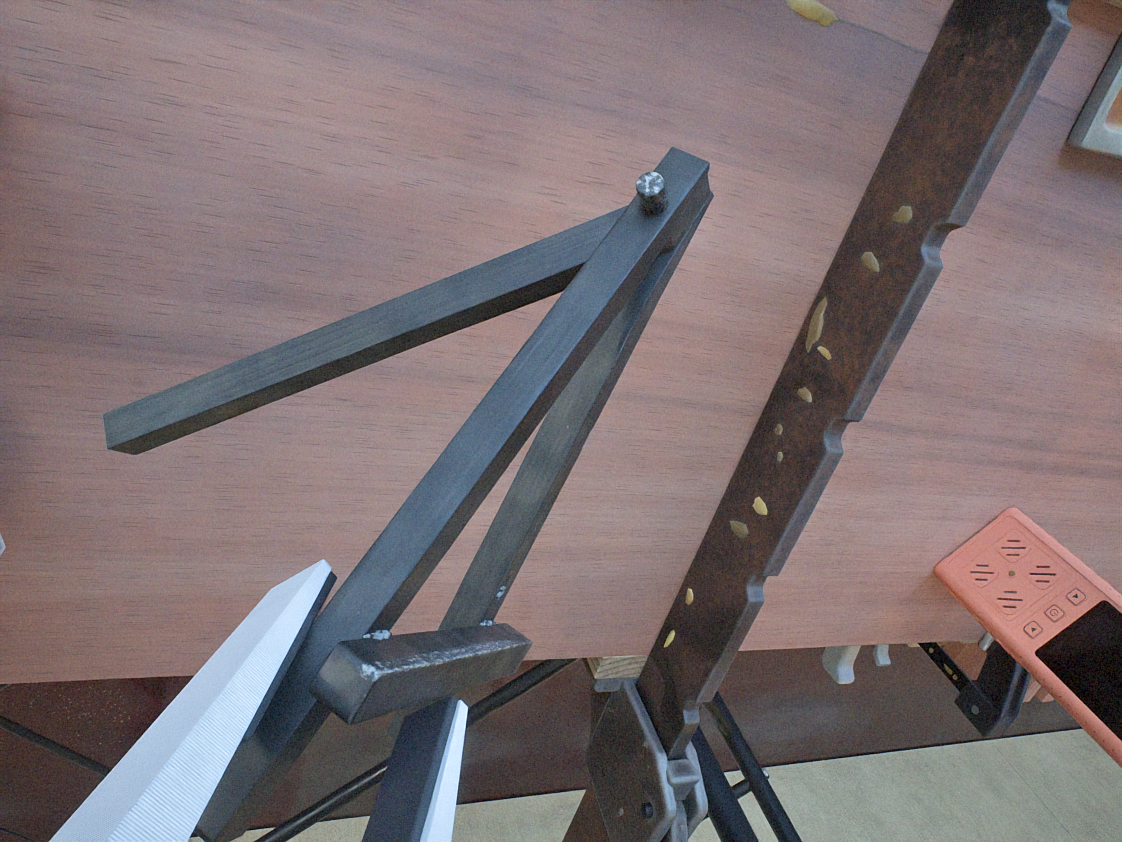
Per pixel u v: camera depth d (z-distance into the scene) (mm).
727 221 325
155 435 164
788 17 288
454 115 269
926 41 310
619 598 428
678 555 425
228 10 233
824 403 347
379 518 349
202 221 262
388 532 121
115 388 282
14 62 224
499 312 158
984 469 471
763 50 291
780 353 372
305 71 248
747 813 2600
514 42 263
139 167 247
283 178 262
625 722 461
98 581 321
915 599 523
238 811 108
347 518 344
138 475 302
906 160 318
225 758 93
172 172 251
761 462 383
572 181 295
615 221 149
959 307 393
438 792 121
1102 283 417
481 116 272
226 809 108
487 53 262
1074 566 457
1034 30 271
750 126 306
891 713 2889
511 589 399
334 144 262
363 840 119
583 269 138
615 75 279
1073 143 354
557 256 150
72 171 242
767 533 374
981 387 431
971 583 488
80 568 315
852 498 446
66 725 1717
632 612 438
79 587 320
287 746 111
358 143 264
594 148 291
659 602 441
